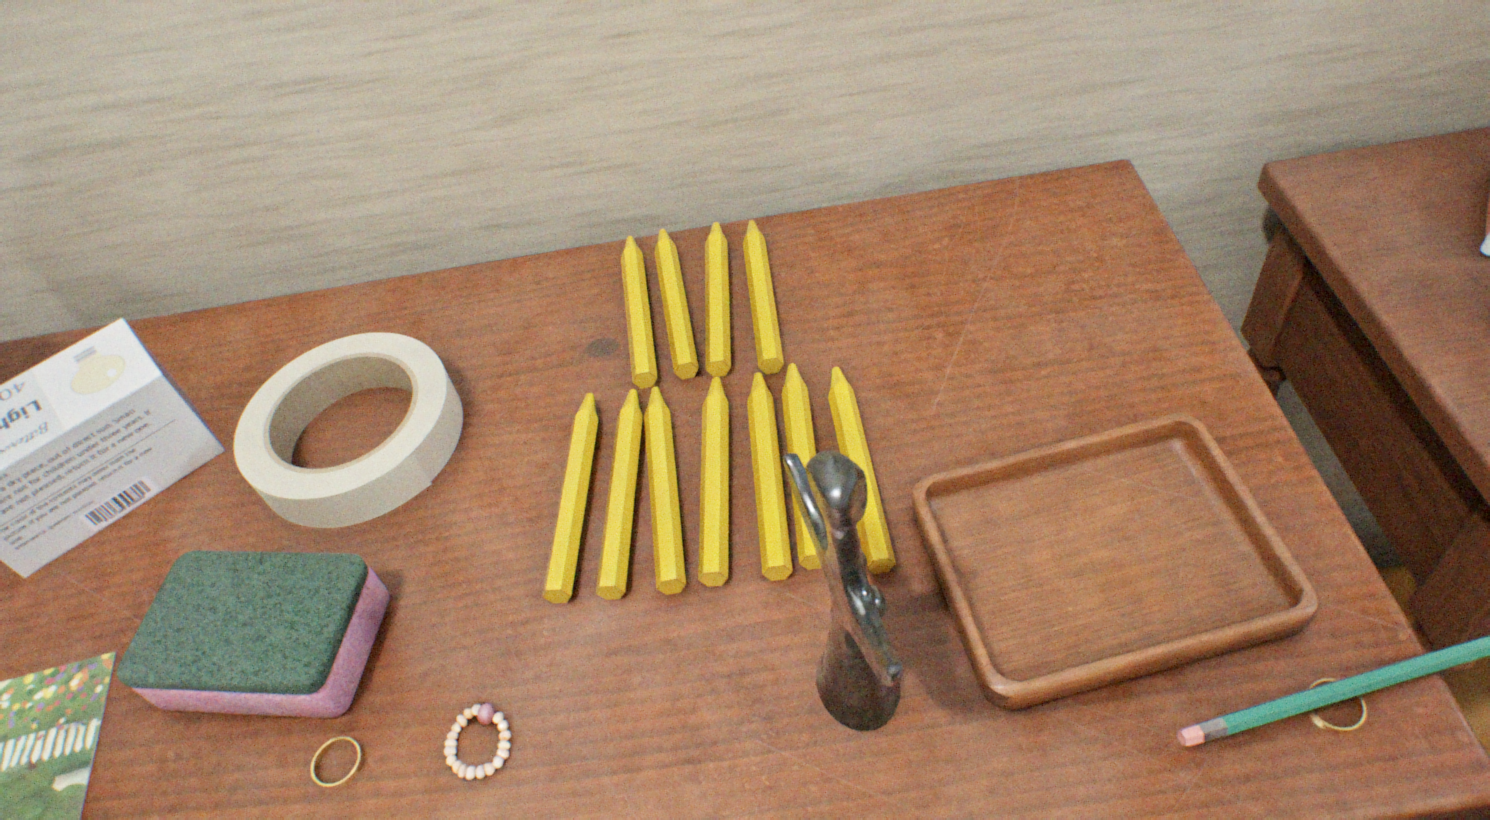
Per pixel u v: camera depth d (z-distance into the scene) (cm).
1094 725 38.6
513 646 43.7
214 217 60.4
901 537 45.3
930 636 41.9
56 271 62.0
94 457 48.5
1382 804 35.6
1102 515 44.3
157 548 49.5
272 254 63.0
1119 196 59.1
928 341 53.1
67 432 47.0
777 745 39.5
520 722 41.3
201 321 60.9
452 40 53.9
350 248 63.3
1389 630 39.8
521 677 42.7
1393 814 35.5
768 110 59.5
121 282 63.2
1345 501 100.7
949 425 49.2
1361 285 55.3
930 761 38.4
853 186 64.4
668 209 64.0
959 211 59.8
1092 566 42.6
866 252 58.3
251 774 41.0
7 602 48.3
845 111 60.1
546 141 59.3
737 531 46.4
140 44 52.0
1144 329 51.9
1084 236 57.2
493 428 52.4
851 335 54.0
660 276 57.6
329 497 47.4
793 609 43.4
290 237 62.2
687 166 61.7
